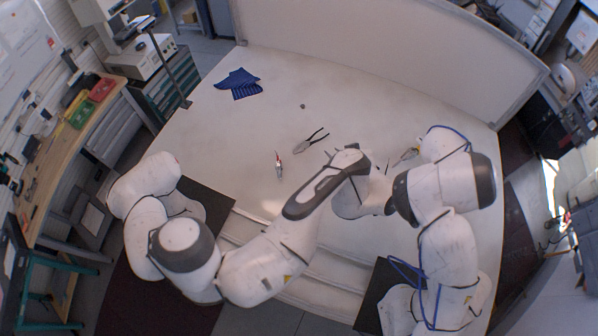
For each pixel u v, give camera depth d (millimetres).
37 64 667
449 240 284
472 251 279
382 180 536
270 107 1109
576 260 469
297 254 354
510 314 824
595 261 316
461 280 283
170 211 609
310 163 962
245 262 329
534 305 688
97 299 1141
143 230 344
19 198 635
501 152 1843
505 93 876
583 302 325
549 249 1253
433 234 310
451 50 882
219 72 1251
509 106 919
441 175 335
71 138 844
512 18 1452
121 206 410
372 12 915
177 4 3572
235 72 1238
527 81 724
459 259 277
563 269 700
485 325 591
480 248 768
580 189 1292
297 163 962
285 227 383
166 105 1522
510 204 1562
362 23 993
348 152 496
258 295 313
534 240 1378
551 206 1532
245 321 1224
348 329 1205
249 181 920
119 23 1058
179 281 293
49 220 1079
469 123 1103
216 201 849
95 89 999
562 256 826
